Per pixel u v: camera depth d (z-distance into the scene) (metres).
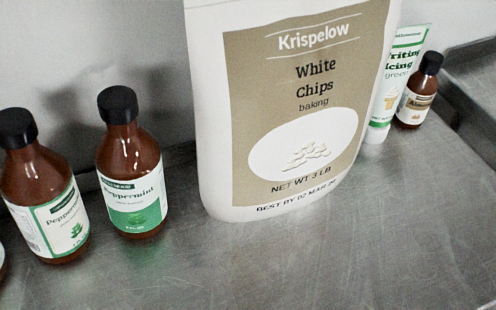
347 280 0.463
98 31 0.396
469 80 0.629
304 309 0.441
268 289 0.453
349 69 0.406
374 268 0.473
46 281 0.448
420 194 0.537
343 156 0.480
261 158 0.425
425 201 0.531
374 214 0.516
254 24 0.346
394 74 0.515
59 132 0.452
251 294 0.448
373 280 0.464
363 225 0.506
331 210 0.517
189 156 0.548
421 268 0.475
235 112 0.385
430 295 0.456
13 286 0.443
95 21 0.389
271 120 0.402
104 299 0.439
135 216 0.449
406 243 0.493
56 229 0.419
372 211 0.518
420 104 0.574
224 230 0.494
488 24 0.629
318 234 0.496
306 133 0.423
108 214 0.500
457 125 0.778
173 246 0.479
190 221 0.499
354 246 0.488
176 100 0.487
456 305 0.451
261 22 0.347
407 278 0.467
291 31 0.362
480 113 0.602
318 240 0.491
